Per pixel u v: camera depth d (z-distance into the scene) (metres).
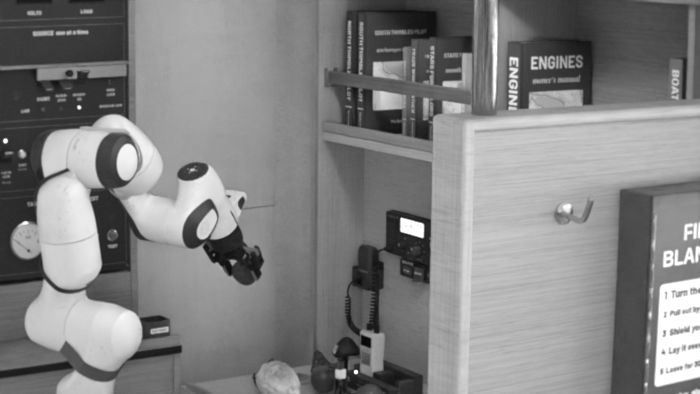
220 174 4.093
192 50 3.995
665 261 1.713
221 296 4.148
